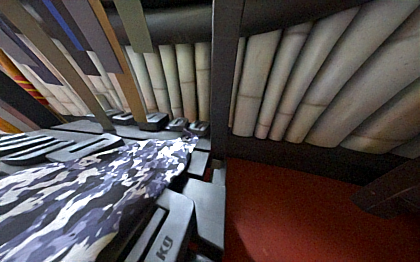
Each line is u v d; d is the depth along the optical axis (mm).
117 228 117
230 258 329
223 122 219
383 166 462
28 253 124
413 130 413
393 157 451
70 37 265
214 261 144
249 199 448
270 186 497
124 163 210
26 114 392
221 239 141
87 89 324
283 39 371
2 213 155
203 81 479
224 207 168
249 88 445
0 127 550
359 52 348
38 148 294
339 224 411
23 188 177
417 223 447
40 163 272
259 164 604
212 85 189
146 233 124
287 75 401
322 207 444
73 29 254
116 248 116
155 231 127
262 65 399
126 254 122
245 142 559
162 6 376
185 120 405
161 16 368
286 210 424
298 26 342
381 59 360
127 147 245
